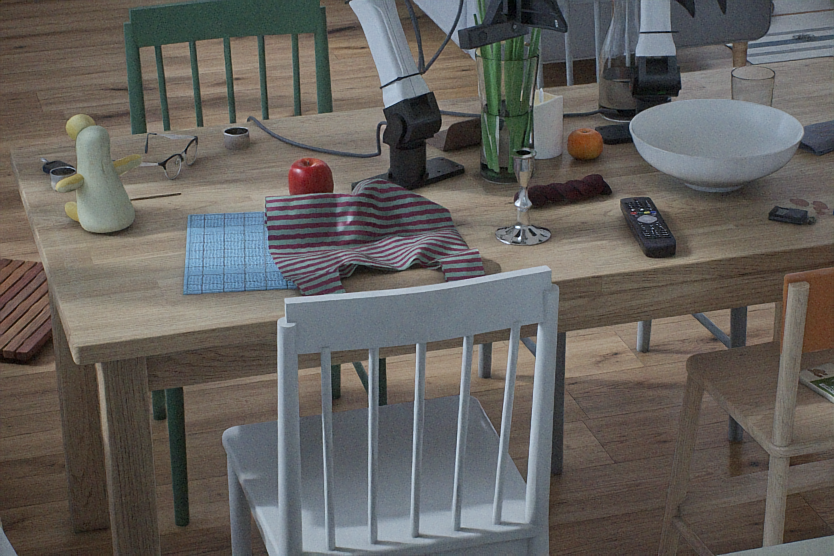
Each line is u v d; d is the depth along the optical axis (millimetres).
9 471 4228
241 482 3274
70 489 3968
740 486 3620
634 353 4665
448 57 6577
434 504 3180
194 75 4149
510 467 3279
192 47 4134
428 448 3339
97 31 6883
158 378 3167
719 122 3671
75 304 3171
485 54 3513
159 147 3776
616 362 4627
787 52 6549
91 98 6281
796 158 3674
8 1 7209
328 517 3029
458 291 2875
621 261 3283
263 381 4571
